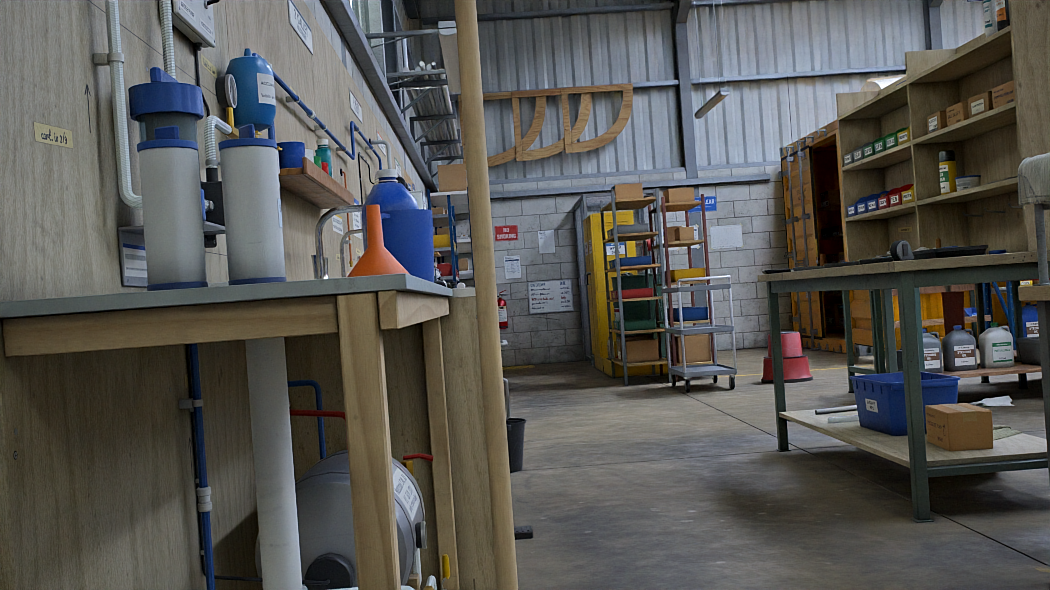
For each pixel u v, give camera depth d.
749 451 5.331
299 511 1.945
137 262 1.644
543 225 13.653
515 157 13.659
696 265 13.720
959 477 4.282
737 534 3.580
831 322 13.150
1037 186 2.669
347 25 4.905
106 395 1.487
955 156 4.440
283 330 1.193
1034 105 3.549
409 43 13.559
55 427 1.308
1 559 1.171
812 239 12.539
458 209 13.010
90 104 1.506
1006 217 4.112
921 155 4.435
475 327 2.636
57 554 1.288
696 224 13.715
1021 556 3.060
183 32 2.002
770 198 13.753
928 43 13.987
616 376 10.595
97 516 1.422
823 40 13.982
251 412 1.462
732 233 13.732
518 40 13.821
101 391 1.469
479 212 1.056
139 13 1.760
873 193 5.326
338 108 4.216
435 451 2.585
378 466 1.185
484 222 1.057
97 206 1.505
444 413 2.586
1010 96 3.690
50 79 1.371
